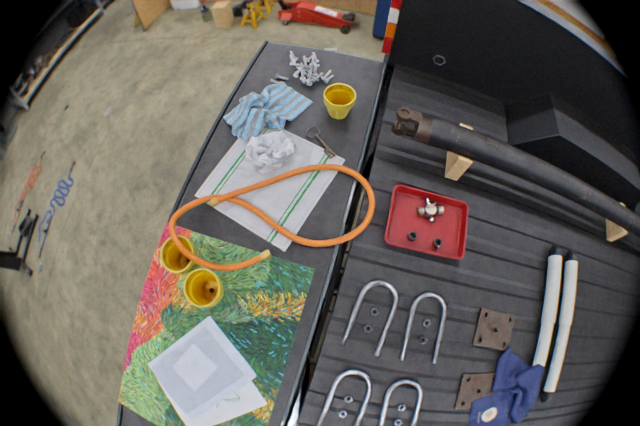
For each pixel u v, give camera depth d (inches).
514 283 32.79
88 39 106.67
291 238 33.95
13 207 72.92
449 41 36.43
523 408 25.79
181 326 30.84
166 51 95.19
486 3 27.52
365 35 96.25
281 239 34.52
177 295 32.06
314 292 32.60
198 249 33.97
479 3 28.06
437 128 32.26
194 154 78.65
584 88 30.51
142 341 29.88
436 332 30.98
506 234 34.86
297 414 33.21
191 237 34.44
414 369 29.57
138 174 76.73
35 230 70.11
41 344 56.97
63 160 79.26
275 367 29.69
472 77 41.08
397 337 31.15
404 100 41.58
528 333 30.30
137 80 90.22
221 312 31.60
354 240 34.59
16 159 80.88
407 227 35.01
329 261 33.77
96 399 53.78
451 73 42.14
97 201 73.88
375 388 28.92
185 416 26.91
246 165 37.64
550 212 36.28
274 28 97.49
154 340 30.04
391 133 39.65
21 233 66.90
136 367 28.63
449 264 33.63
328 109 38.69
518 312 31.35
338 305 32.14
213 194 36.30
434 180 37.24
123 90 88.87
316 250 34.17
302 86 42.17
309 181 36.93
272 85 40.94
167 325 30.78
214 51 93.48
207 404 27.68
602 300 30.90
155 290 32.12
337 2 99.03
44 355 55.80
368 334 31.31
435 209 34.68
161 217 72.47
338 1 98.42
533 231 35.28
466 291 32.51
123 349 60.23
